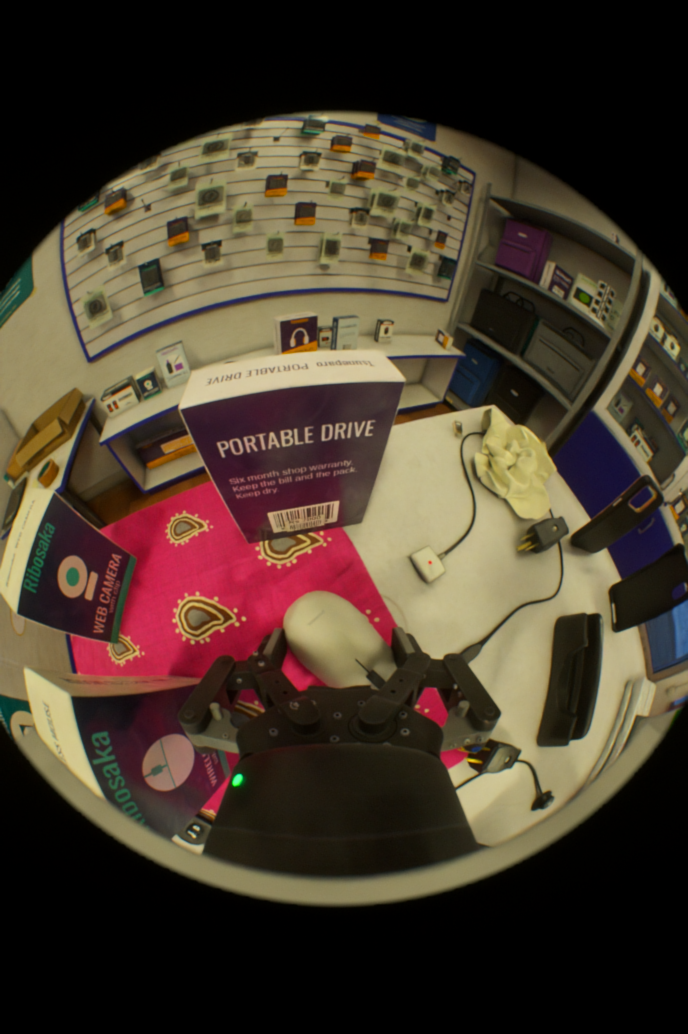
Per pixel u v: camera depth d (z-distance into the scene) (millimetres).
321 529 219
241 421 104
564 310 700
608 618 174
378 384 105
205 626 170
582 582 205
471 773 105
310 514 192
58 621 81
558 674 140
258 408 101
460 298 1128
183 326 740
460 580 206
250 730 67
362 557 214
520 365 990
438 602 195
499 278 943
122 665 135
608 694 113
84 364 554
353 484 171
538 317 829
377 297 1008
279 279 747
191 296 634
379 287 939
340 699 91
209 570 194
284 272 725
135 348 682
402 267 853
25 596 55
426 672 114
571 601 193
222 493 143
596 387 782
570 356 718
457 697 88
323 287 856
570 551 228
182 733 82
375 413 120
